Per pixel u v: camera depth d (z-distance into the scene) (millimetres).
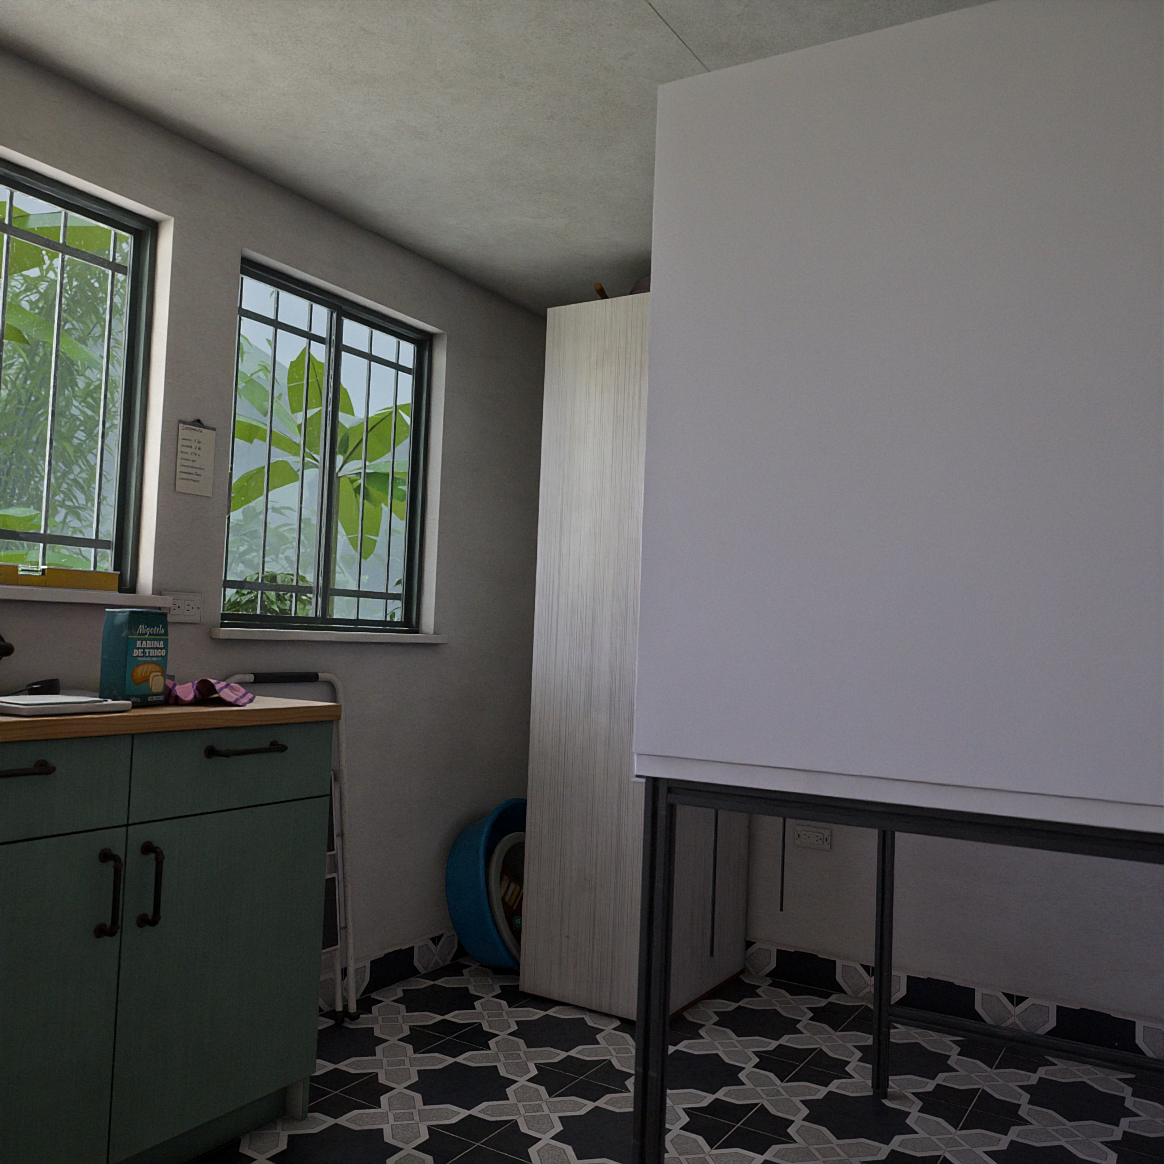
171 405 2474
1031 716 1158
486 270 3330
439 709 3322
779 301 1334
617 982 2928
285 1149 2131
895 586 1240
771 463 1326
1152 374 1120
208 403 2563
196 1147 2085
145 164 2410
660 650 1386
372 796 3065
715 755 1339
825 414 1295
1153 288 1125
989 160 1217
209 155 2560
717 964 3199
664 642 1384
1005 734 1170
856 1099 2472
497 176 2640
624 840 2945
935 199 1245
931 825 1219
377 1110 2319
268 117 2379
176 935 1960
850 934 3221
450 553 3363
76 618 2274
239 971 2086
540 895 3081
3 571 2115
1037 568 1165
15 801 1698
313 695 2864
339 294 2998
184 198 2500
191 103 2328
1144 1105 2501
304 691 2836
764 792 1320
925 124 1257
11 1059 1696
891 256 1267
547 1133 2244
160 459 2449
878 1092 2480
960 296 1224
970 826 1205
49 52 2140
